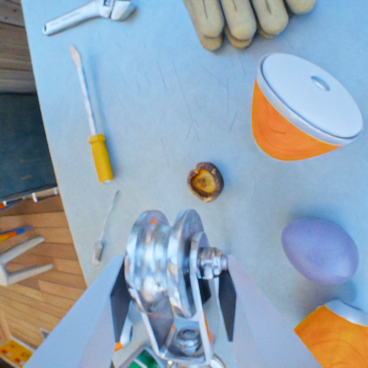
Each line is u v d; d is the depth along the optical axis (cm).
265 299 9.0
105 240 44.8
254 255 31.9
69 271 230.8
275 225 29.8
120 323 10.2
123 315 10.9
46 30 41.4
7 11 57.7
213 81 29.7
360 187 24.5
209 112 30.8
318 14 22.9
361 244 25.4
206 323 11.3
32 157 116.2
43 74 44.3
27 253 266.9
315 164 26.3
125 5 31.4
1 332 392.0
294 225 25.2
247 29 23.7
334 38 22.7
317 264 22.5
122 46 34.7
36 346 323.7
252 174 29.9
